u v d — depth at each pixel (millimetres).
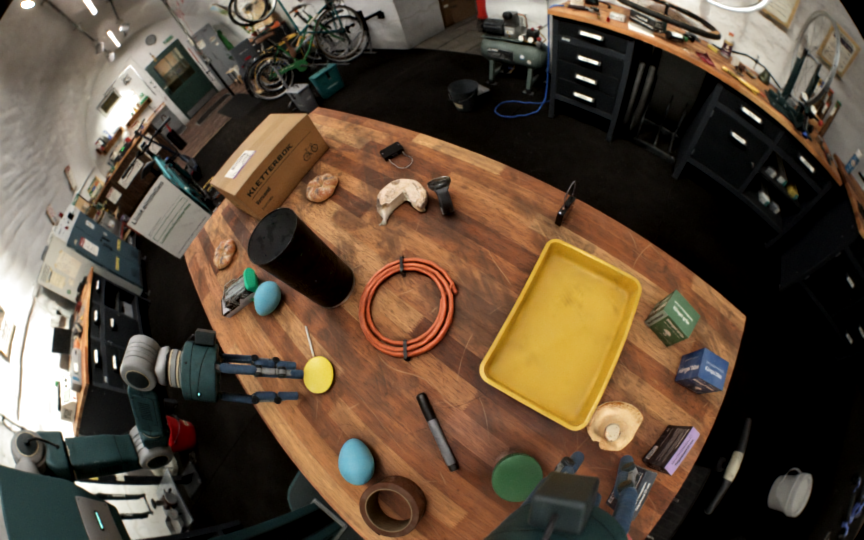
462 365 446
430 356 464
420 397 424
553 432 369
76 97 1485
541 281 466
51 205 1313
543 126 1728
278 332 553
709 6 511
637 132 1429
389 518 360
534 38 1493
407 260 529
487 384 424
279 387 502
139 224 927
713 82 724
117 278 1787
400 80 2411
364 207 629
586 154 1554
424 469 390
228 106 3873
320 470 419
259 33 3359
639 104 1138
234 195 577
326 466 421
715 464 369
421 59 2552
